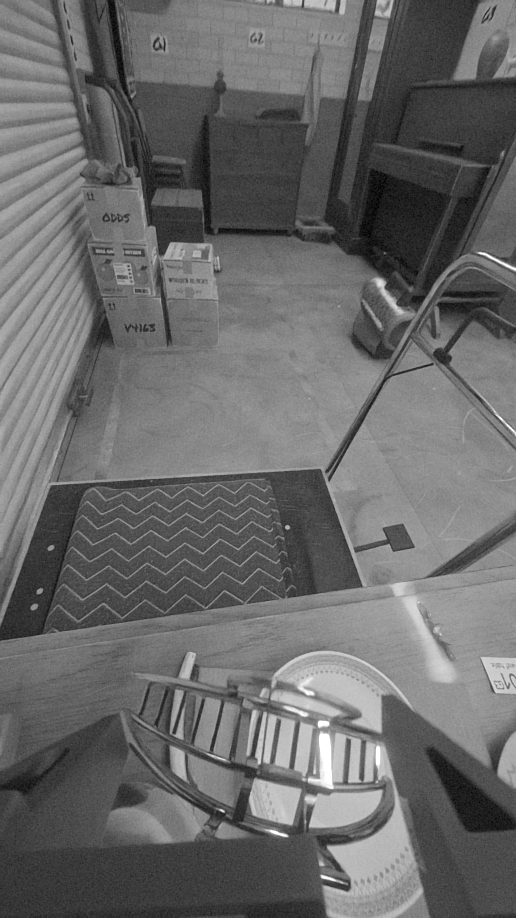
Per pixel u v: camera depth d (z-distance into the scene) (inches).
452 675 12.60
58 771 3.11
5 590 37.18
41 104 57.48
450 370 24.16
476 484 57.79
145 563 31.54
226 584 30.53
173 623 14.03
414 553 47.95
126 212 64.06
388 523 51.24
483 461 61.82
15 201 46.45
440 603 14.46
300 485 40.13
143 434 61.70
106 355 79.59
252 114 142.62
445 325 102.00
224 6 121.27
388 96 112.28
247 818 3.52
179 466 56.82
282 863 2.00
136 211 64.19
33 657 12.25
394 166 104.88
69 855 2.13
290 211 153.39
